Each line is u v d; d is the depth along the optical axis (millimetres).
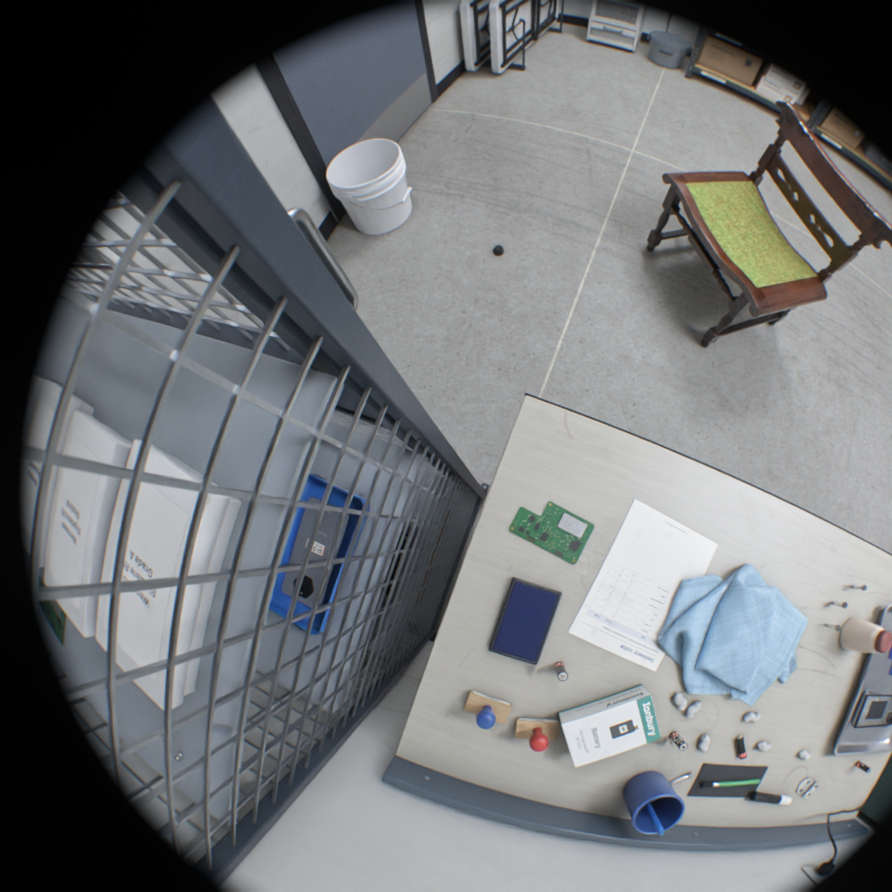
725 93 1796
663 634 613
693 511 637
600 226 1648
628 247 1638
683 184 1184
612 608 623
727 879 431
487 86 1761
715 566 629
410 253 1634
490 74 1777
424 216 1654
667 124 1734
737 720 604
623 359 1589
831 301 1631
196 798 269
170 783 160
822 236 1058
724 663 584
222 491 196
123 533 124
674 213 1316
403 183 1451
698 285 1623
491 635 620
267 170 1063
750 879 423
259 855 279
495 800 562
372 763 585
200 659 285
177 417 304
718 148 1721
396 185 1408
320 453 665
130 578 242
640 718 559
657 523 634
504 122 1720
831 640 615
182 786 270
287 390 305
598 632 619
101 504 248
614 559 629
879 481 1548
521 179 1674
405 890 327
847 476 1549
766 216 1240
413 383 1579
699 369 1587
